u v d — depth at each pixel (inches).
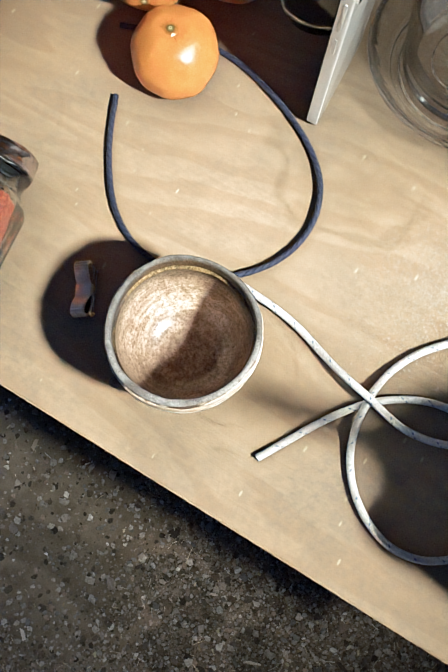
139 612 48.54
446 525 17.02
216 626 48.39
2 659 47.80
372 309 18.21
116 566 49.21
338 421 17.56
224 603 48.72
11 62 19.72
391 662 47.96
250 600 48.64
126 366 16.33
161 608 48.62
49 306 18.16
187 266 16.12
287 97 19.55
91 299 17.99
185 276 16.64
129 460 17.31
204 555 49.43
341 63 17.63
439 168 19.12
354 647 48.15
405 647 48.18
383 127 19.37
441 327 18.12
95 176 18.98
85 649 47.98
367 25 20.09
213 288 16.81
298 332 17.87
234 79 19.66
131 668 47.73
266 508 17.08
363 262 18.50
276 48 19.89
